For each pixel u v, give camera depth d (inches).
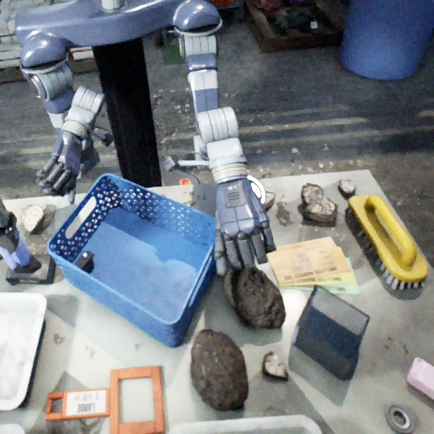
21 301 27.21
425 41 87.47
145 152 57.64
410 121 81.23
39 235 33.14
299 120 86.04
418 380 21.18
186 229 29.86
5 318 27.82
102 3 38.38
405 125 80.54
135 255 30.16
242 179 25.31
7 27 107.47
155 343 25.33
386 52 88.71
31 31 38.51
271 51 108.96
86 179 80.96
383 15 84.61
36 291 29.25
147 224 32.22
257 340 24.65
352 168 73.80
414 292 25.59
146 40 124.52
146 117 53.74
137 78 49.38
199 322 25.96
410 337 23.64
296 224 30.65
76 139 33.60
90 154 44.28
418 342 23.39
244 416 21.78
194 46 39.42
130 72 48.67
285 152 79.26
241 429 20.06
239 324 25.53
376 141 78.23
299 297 26.33
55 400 23.61
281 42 107.15
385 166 73.12
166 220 32.59
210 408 22.27
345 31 96.83
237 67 105.54
